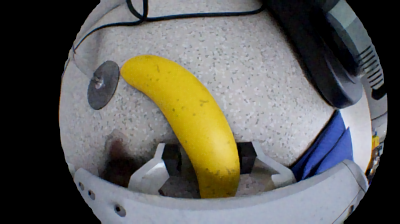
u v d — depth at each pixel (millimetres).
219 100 120
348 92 108
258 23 154
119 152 92
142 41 120
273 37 152
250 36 144
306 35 121
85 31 100
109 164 87
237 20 148
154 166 68
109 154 89
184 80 78
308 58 133
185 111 74
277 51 146
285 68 142
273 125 124
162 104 79
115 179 85
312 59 127
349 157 125
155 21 129
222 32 138
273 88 132
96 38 108
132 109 104
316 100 142
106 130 94
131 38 118
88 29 105
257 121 122
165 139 105
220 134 75
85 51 99
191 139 75
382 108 133
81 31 78
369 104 219
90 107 92
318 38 116
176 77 78
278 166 71
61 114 65
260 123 122
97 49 106
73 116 81
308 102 138
